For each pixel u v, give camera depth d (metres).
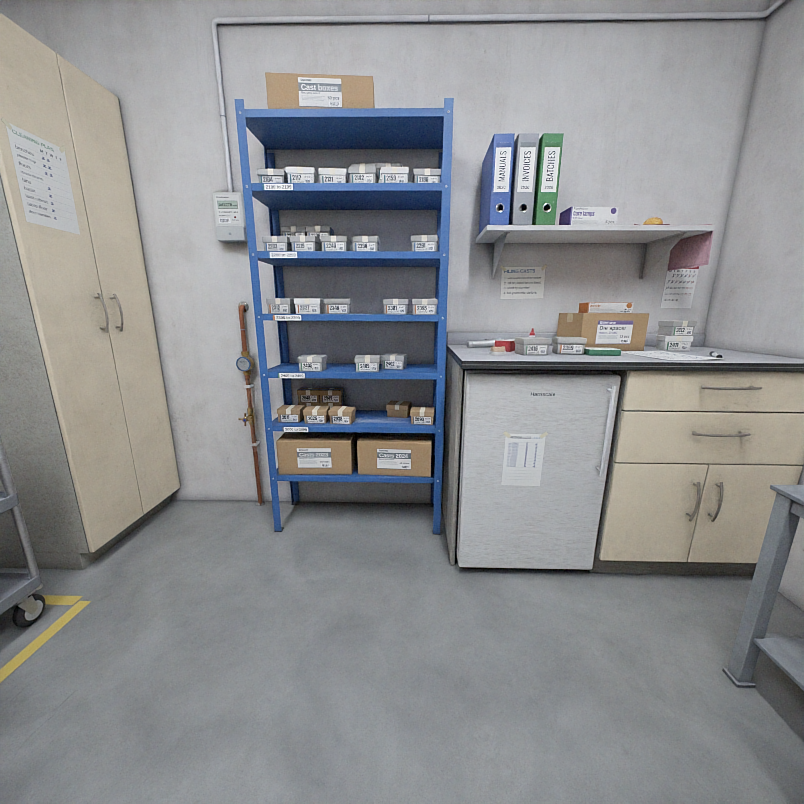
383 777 0.881
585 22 1.567
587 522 1.475
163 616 1.340
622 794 0.852
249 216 1.500
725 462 1.379
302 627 1.297
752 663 1.083
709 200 1.722
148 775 0.882
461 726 0.990
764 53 1.559
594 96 1.631
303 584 1.500
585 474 1.425
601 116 1.649
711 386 1.311
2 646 1.217
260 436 2.058
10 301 1.307
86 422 1.516
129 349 1.741
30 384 1.380
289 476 1.783
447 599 1.426
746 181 1.637
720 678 1.124
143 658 1.178
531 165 1.441
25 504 1.506
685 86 1.615
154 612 1.357
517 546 1.508
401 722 0.999
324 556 1.671
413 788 0.861
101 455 1.591
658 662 1.174
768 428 1.344
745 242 1.639
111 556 1.664
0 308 1.313
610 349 1.446
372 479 1.778
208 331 1.921
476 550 1.517
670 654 1.202
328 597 1.433
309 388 1.907
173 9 1.587
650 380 1.310
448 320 1.882
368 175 1.481
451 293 1.849
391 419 1.830
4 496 1.230
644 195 1.723
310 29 1.594
